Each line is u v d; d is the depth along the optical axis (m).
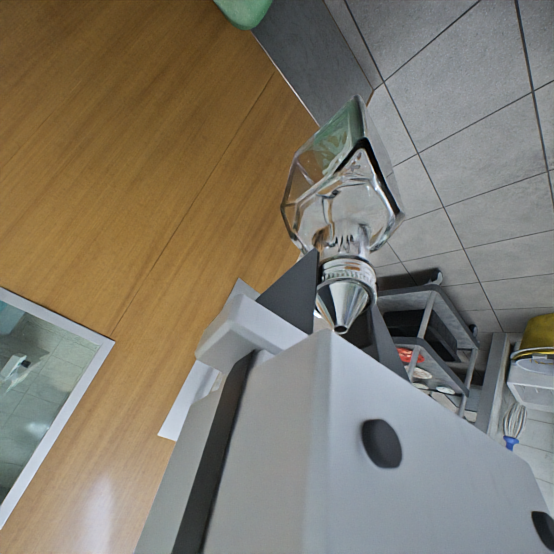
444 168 0.984
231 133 0.580
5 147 0.383
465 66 0.733
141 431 0.488
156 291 0.499
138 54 0.477
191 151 0.532
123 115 0.465
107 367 0.457
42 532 0.411
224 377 0.070
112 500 0.463
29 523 0.403
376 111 0.917
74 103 0.427
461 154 0.921
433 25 0.693
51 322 0.412
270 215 0.640
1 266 0.382
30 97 0.398
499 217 1.055
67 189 0.423
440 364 1.368
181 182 0.522
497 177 0.936
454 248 1.276
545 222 0.999
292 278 0.080
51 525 0.417
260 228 0.624
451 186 1.029
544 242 1.066
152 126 0.492
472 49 0.700
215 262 0.563
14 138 0.388
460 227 1.165
